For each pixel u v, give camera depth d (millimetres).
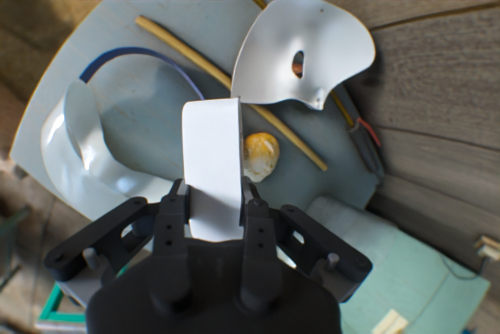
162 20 151
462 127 151
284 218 96
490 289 286
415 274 448
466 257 337
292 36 186
